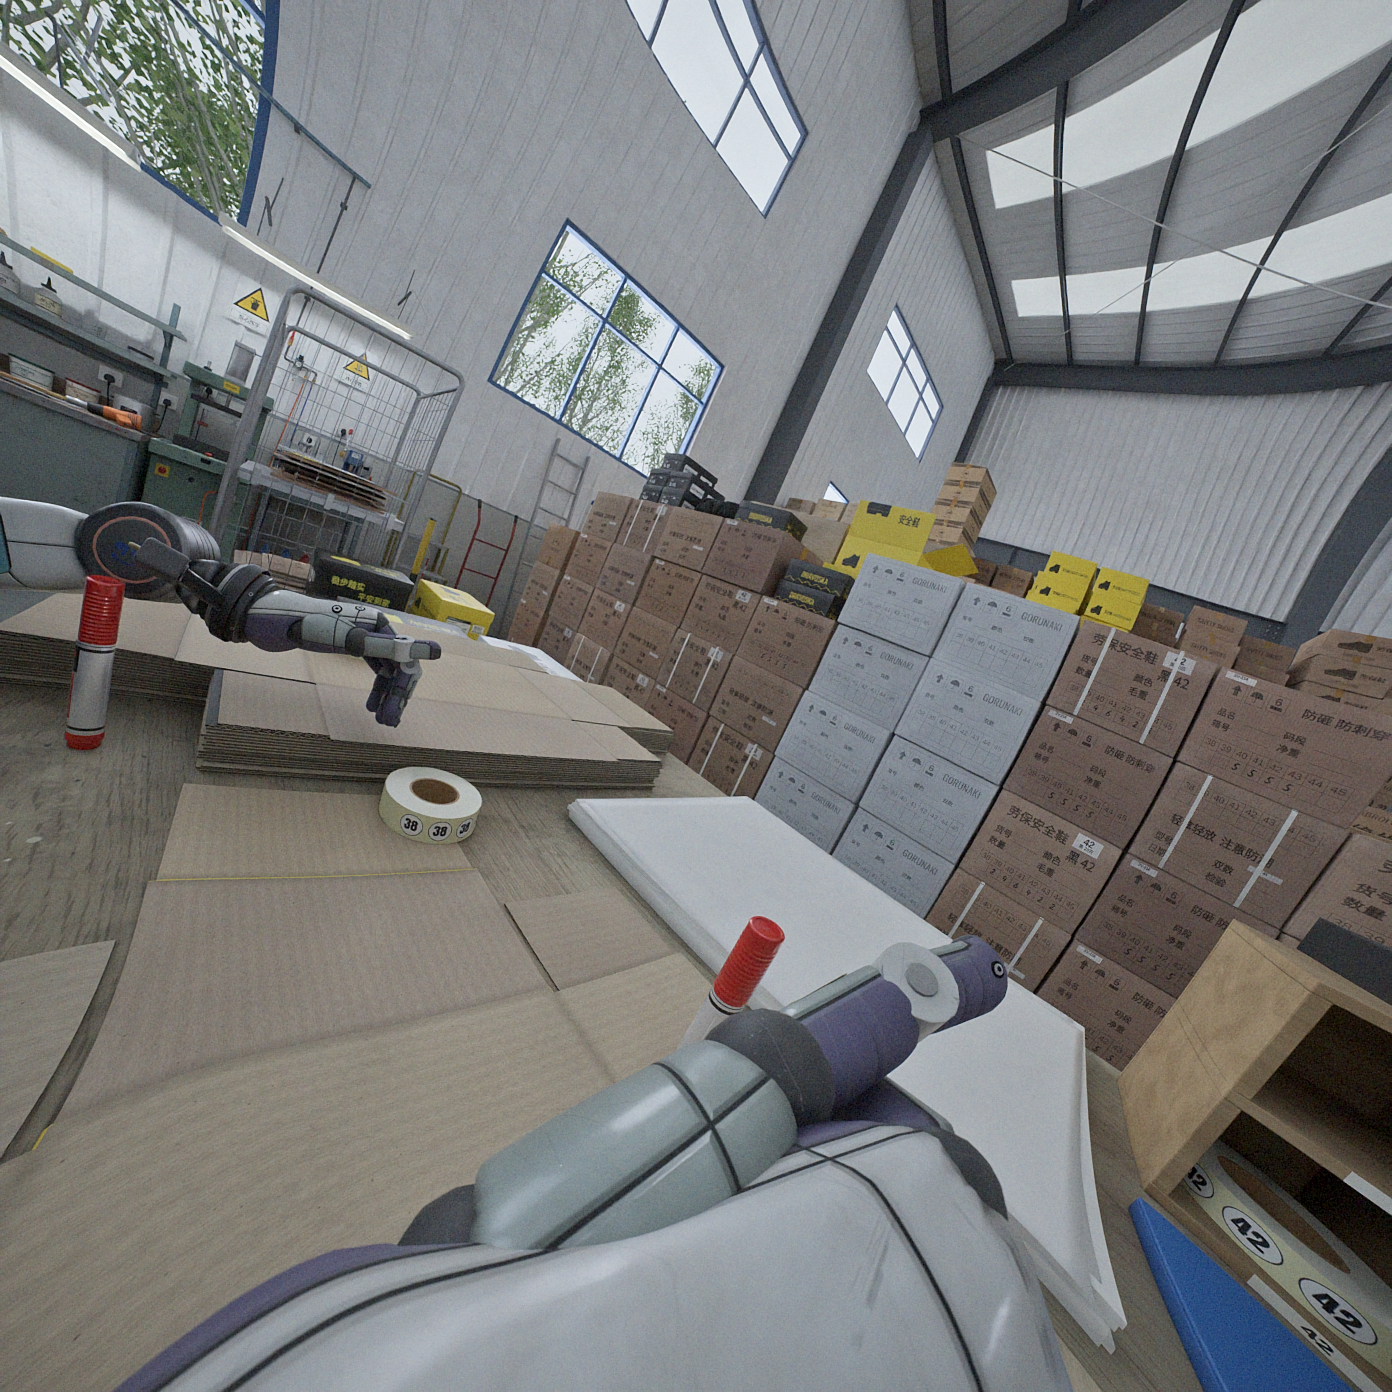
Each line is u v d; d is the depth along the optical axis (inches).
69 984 5.97
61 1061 5.37
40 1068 5.23
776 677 83.91
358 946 9.40
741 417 232.15
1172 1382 7.23
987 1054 12.97
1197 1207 10.28
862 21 174.54
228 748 11.89
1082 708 54.72
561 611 129.48
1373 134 184.40
